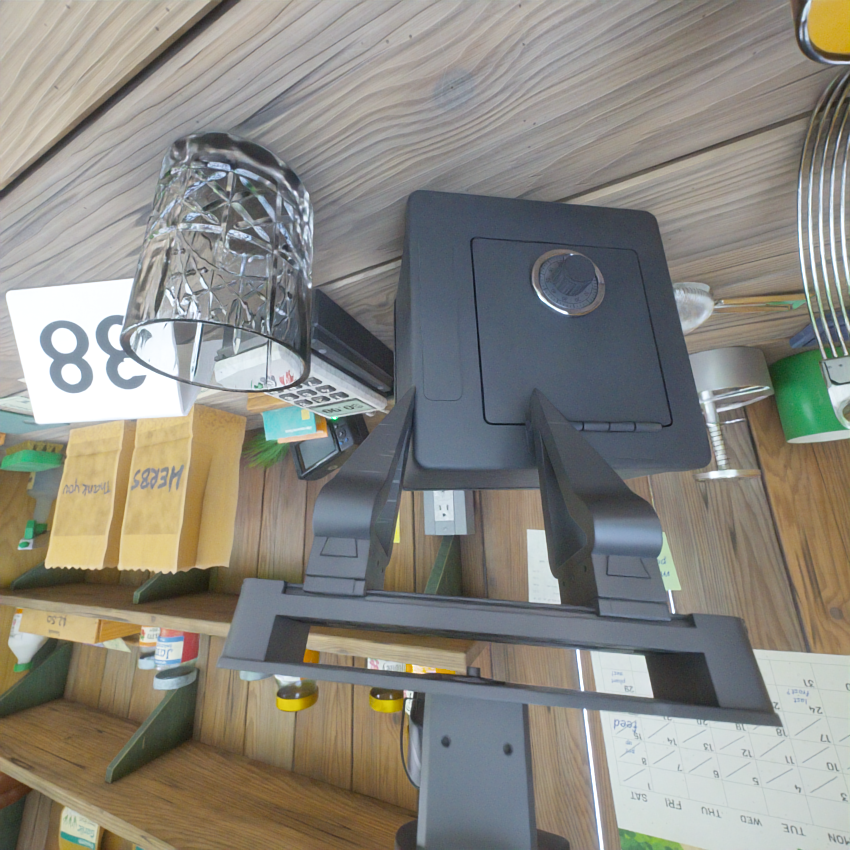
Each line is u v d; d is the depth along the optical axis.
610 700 0.087
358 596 0.113
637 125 0.173
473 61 0.147
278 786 0.622
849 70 0.148
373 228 0.229
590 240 0.207
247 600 0.113
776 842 0.405
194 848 0.505
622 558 0.111
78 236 0.230
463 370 0.176
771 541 0.460
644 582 0.107
